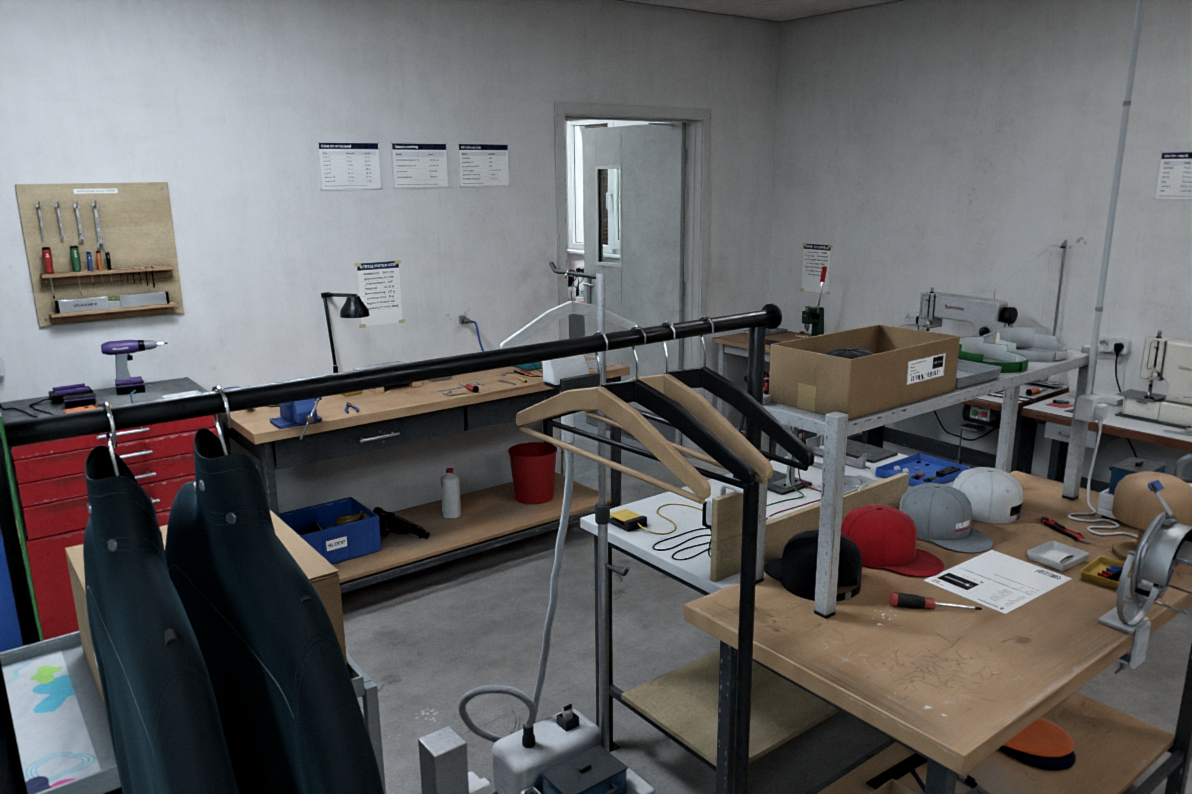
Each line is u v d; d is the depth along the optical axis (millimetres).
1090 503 2633
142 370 3638
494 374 4166
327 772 815
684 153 5356
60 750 1548
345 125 3949
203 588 1031
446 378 4065
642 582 4038
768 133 5586
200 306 3726
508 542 4108
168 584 838
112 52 3356
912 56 4794
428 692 3201
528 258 4676
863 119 5097
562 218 4740
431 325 4405
